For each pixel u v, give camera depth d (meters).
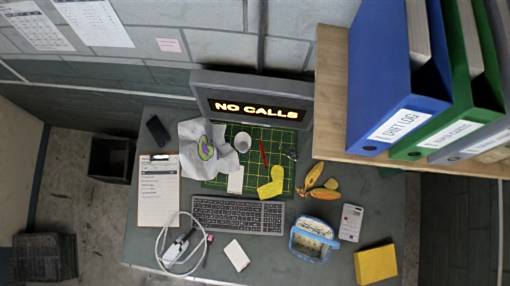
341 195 1.404
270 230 1.350
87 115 1.828
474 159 0.677
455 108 0.425
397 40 0.438
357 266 1.290
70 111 1.792
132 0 0.759
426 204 2.023
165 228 1.370
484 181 1.400
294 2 0.711
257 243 1.356
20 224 1.898
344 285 1.307
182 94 1.338
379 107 0.497
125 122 1.867
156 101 1.456
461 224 1.568
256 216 1.362
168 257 1.219
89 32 0.916
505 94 0.415
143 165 1.433
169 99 1.412
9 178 1.775
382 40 0.506
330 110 0.713
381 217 1.377
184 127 1.464
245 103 1.055
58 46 1.012
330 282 1.312
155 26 0.868
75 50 1.036
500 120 0.427
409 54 0.397
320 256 1.290
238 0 0.731
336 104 0.716
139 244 1.351
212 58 1.016
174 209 1.386
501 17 0.433
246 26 0.829
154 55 1.034
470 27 0.425
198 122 1.437
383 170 1.376
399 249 1.340
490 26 0.449
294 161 1.439
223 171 1.408
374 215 1.380
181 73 1.146
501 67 0.424
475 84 0.458
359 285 1.306
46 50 1.048
